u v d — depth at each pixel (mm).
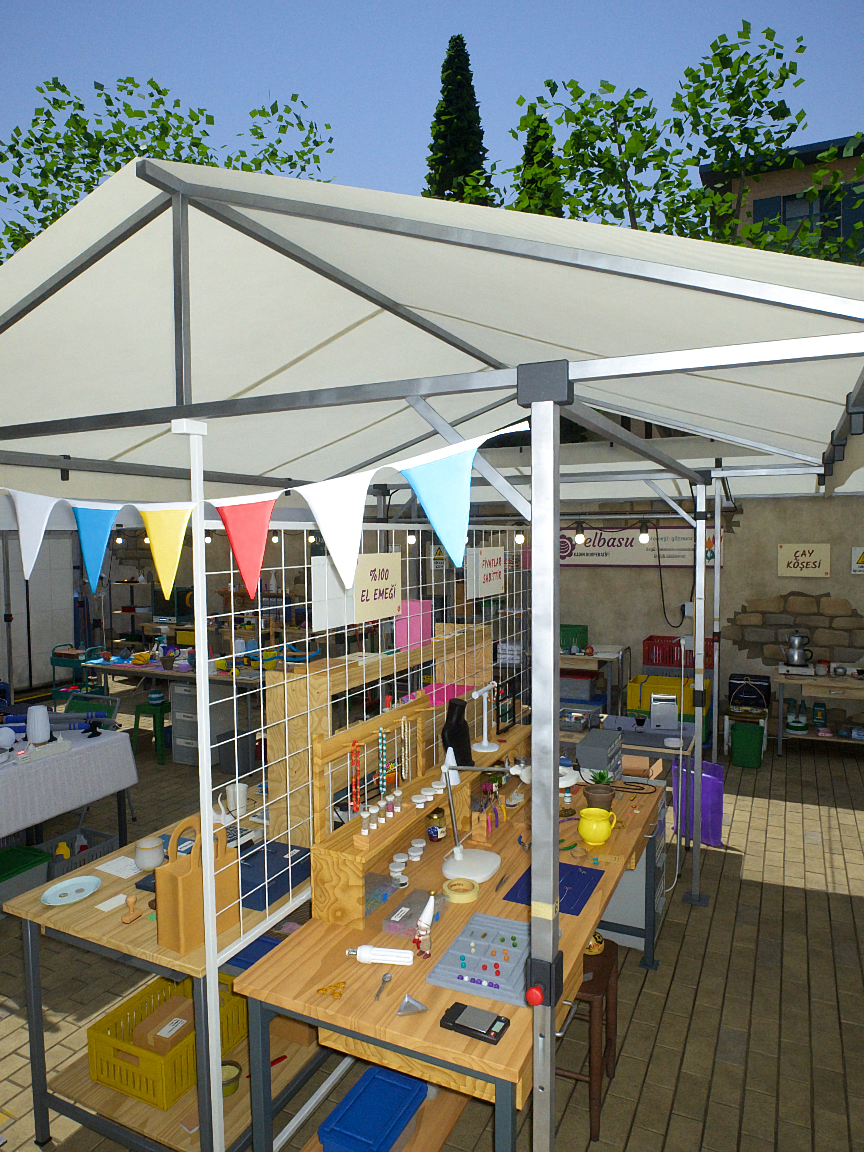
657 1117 2245
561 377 1235
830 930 3307
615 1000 2395
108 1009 2792
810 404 2062
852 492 6040
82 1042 2603
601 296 1515
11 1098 2334
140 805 4956
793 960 3071
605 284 1419
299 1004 1647
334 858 1973
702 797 4264
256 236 1821
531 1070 1540
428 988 1693
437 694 3340
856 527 6100
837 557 6172
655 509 6792
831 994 2834
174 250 1594
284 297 2212
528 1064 1521
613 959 2306
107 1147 2142
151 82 13292
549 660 1272
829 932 3282
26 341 2013
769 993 2851
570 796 2852
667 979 2959
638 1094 2345
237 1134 1985
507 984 1694
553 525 1258
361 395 1409
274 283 2120
